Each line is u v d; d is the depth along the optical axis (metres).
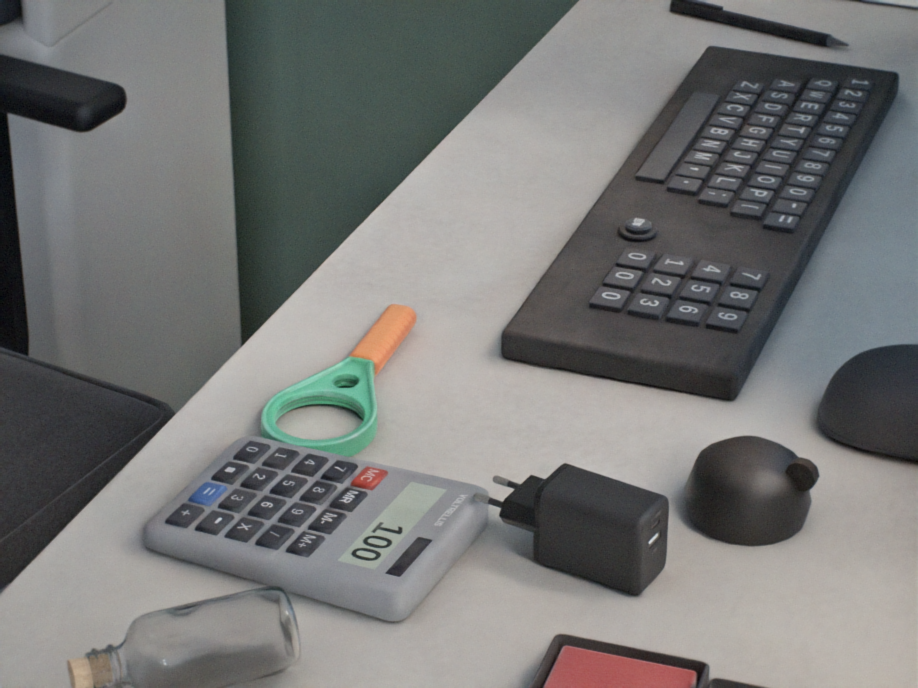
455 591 1.182
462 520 1.199
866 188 1.557
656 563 1.183
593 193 1.551
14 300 2.045
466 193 1.551
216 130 2.390
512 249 1.485
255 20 2.393
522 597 1.178
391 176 2.415
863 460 1.283
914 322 1.409
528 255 1.479
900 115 1.653
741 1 1.826
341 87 2.390
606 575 1.178
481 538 1.220
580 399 1.335
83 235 2.182
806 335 1.396
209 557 1.192
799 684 1.120
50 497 1.818
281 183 2.469
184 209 2.358
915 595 1.179
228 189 2.440
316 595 1.171
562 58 1.734
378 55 2.358
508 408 1.327
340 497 1.217
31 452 1.849
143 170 2.265
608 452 1.289
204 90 2.350
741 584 1.187
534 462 1.281
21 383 1.931
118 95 1.915
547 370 1.362
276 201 2.482
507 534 1.223
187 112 2.325
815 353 1.378
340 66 2.380
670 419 1.317
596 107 1.663
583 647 1.124
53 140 2.115
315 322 1.408
